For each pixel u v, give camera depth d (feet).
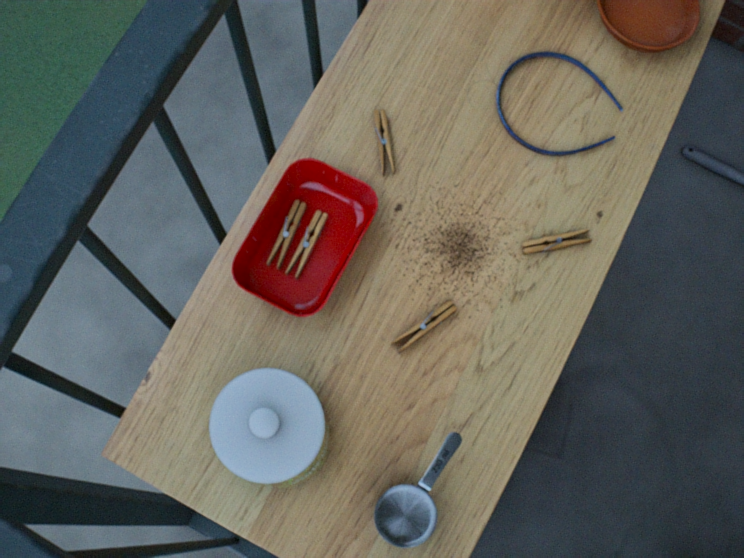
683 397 5.465
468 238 3.003
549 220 3.020
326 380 2.884
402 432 2.838
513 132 3.106
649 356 5.537
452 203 3.038
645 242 5.737
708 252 5.715
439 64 3.178
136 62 2.099
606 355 5.542
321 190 3.041
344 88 3.156
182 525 4.863
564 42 3.200
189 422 2.851
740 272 5.677
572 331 2.918
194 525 4.979
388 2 3.249
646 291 5.650
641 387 5.486
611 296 5.644
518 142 3.086
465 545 2.742
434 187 3.054
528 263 2.980
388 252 2.995
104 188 2.073
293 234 2.979
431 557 2.733
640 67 3.173
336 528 2.760
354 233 2.998
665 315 5.605
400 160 3.081
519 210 3.030
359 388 2.876
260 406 2.439
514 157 3.081
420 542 2.634
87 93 2.080
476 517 2.764
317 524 2.764
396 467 2.809
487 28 3.217
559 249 2.992
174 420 2.853
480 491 2.786
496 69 3.172
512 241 3.001
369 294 2.958
